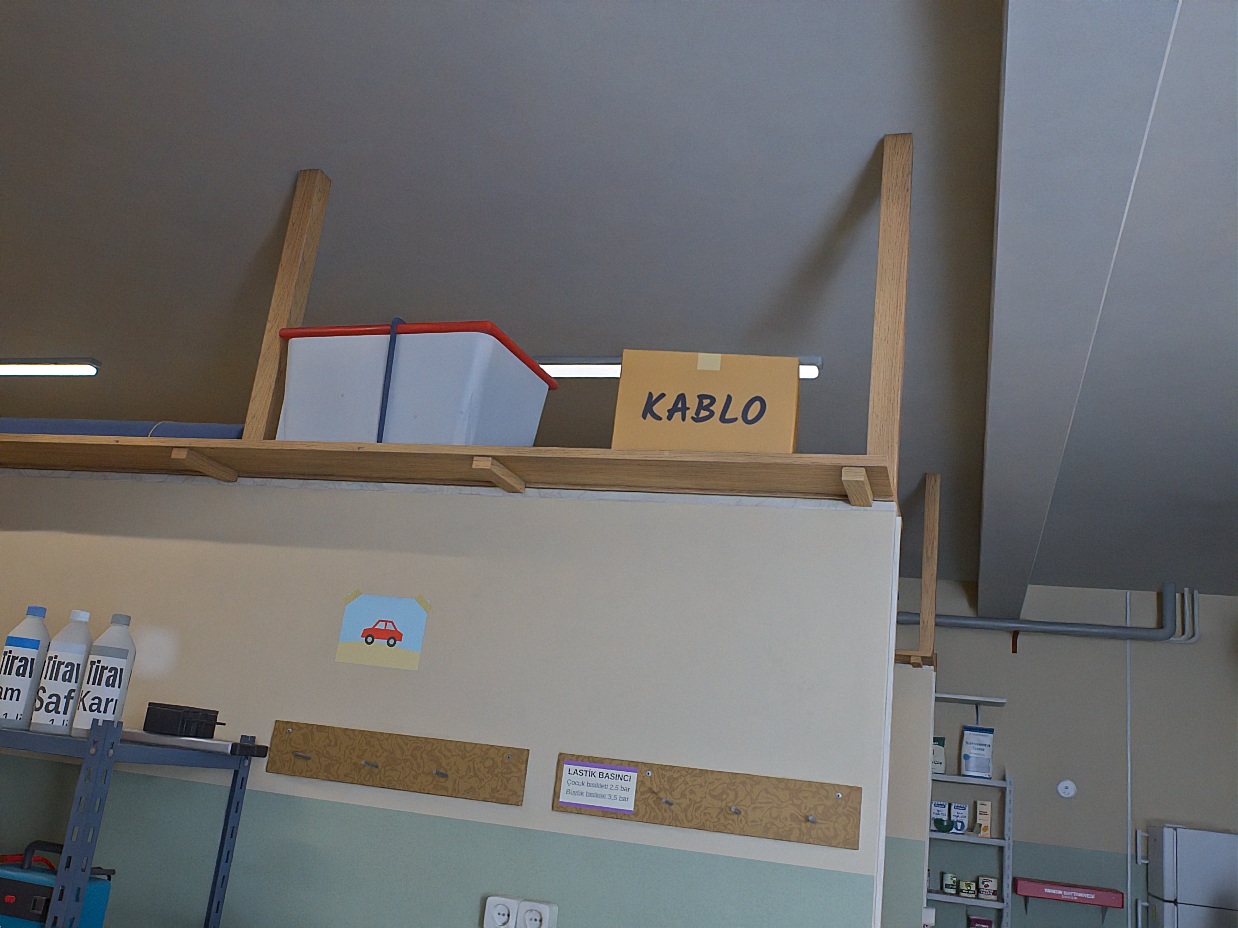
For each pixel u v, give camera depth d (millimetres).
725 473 2137
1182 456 4225
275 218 3149
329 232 3197
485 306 3594
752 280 3186
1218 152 2333
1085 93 1850
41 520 2749
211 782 2404
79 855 1928
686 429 2206
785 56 2196
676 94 2360
